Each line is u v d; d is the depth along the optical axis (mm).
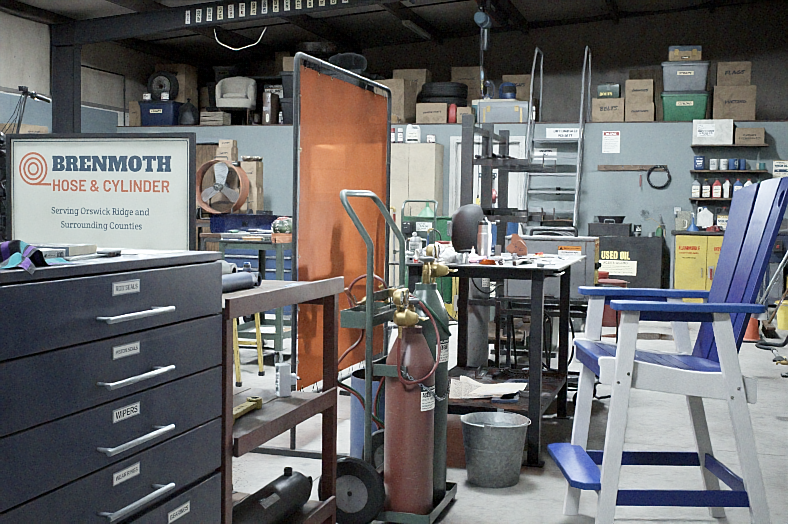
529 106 12198
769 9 14631
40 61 12857
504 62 15816
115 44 14509
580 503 3752
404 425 3411
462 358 5402
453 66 16066
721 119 12185
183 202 5528
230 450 2463
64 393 1772
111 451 1850
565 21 15410
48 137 5751
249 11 12136
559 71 15574
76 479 1830
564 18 15377
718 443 4750
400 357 3414
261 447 4416
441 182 12921
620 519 3567
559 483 4019
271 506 2846
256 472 4110
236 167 12225
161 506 2119
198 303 2250
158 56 15645
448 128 12977
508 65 15800
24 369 1662
